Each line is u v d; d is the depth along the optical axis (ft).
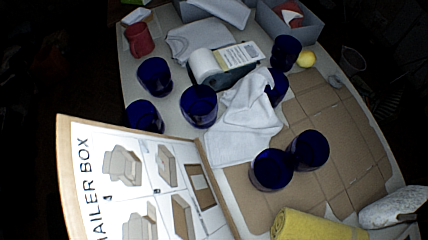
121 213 0.633
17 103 3.399
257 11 1.948
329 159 1.409
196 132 1.552
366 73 4.804
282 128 1.532
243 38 1.972
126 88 1.757
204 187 1.258
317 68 1.795
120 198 0.669
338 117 1.556
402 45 4.377
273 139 1.497
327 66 1.809
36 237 3.093
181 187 1.051
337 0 6.509
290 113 1.583
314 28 1.650
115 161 0.747
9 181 2.617
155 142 1.067
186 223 0.912
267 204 1.304
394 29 4.425
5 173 2.560
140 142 0.955
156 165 0.971
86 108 4.555
